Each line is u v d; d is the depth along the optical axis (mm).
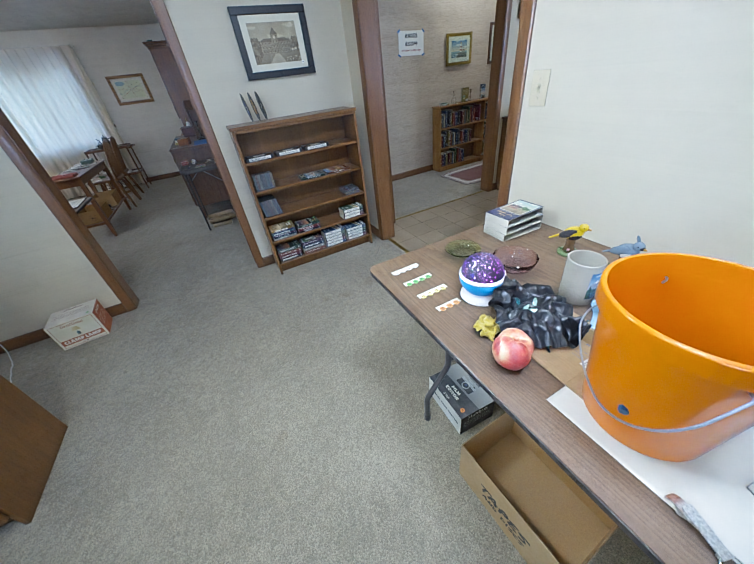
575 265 772
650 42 795
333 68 2242
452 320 831
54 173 5292
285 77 2127
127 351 1960
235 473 1262
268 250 2654
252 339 1925
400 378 1561
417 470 1197
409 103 3950
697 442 439
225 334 1994
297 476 1227
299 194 2533
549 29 995
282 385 1606
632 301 562
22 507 1180
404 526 1054
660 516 445
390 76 3679
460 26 3801
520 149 1244
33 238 1892
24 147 1743
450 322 826
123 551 1084
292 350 1807
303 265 2630
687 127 789
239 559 1030
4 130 1637
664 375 399
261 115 2164
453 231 2853
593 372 532
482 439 1130
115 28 4943
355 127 2266
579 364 668
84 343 2077
